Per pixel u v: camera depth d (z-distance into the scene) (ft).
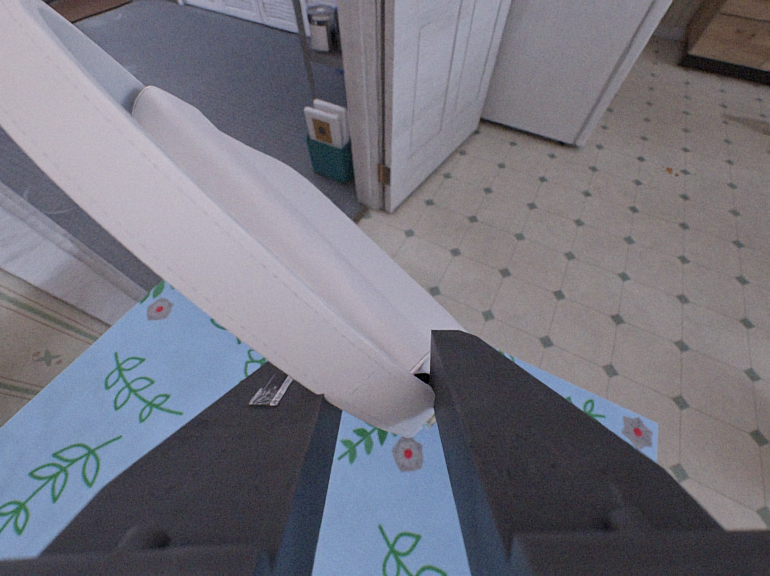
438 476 0.960
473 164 5.515
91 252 1.675
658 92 7.052
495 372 0.273
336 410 0.304
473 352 0.307
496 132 6.060
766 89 7.245
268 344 0.222
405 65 3.184
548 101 5.361
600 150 5.823
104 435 0.999
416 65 3.381
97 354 1.140
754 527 2.817
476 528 0.182
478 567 0.180
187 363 1.130
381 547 0.866
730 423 3.289
